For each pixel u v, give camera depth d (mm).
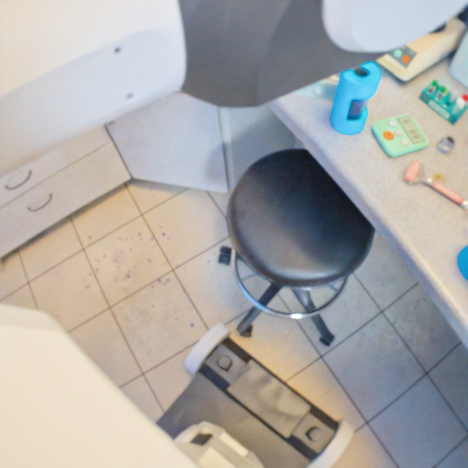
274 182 920
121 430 60
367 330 1349
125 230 1580
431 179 556
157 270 1495
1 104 78
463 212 544
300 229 863
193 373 1198
